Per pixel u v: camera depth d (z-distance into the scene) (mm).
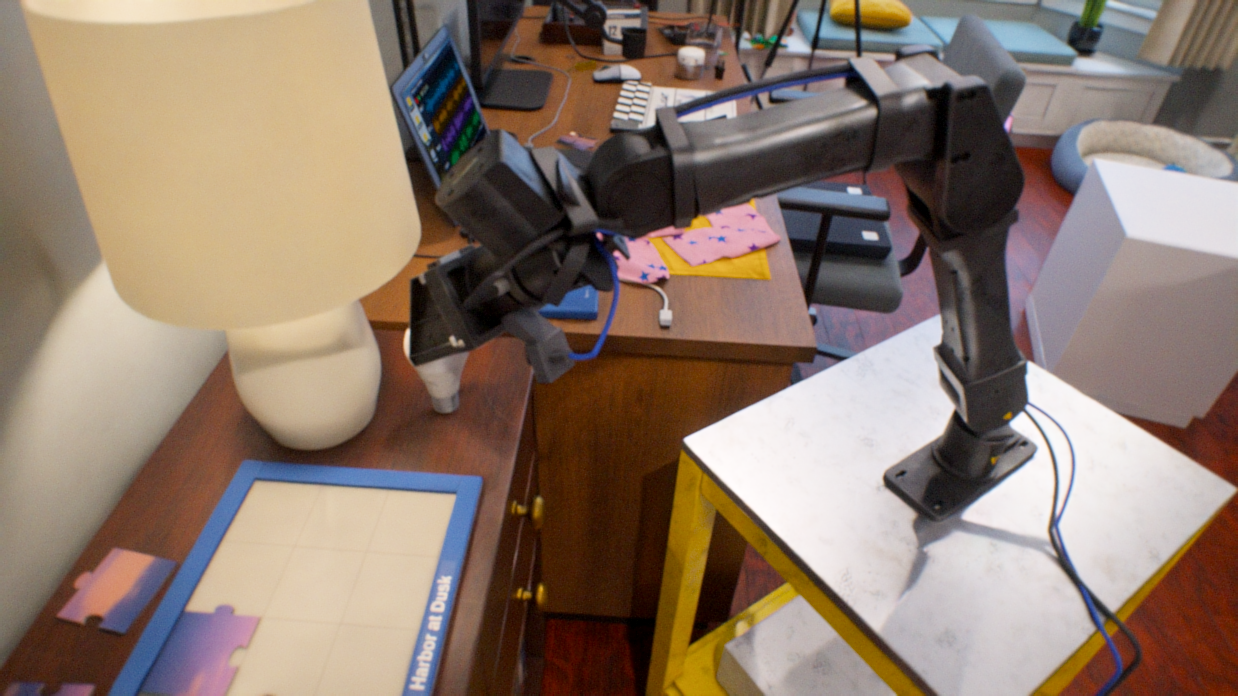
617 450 1089
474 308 593
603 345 946
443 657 529
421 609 553
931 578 681
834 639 1067
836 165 512
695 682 1114
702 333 942
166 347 715
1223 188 1906
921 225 590
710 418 1037
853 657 1046
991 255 581
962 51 1494
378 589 565
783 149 499
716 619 1361
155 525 608
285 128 452
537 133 1417
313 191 482
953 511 735
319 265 507
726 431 825
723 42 1957
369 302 971
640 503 1163
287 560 582
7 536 532
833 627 691
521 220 504
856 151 507
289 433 653
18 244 527
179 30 399
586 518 1194
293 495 634
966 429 752
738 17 2796
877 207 1354
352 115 487
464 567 589
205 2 567
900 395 883
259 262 485
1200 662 1390
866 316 2264
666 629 1025
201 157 439
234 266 481
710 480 794
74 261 585
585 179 554
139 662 507
